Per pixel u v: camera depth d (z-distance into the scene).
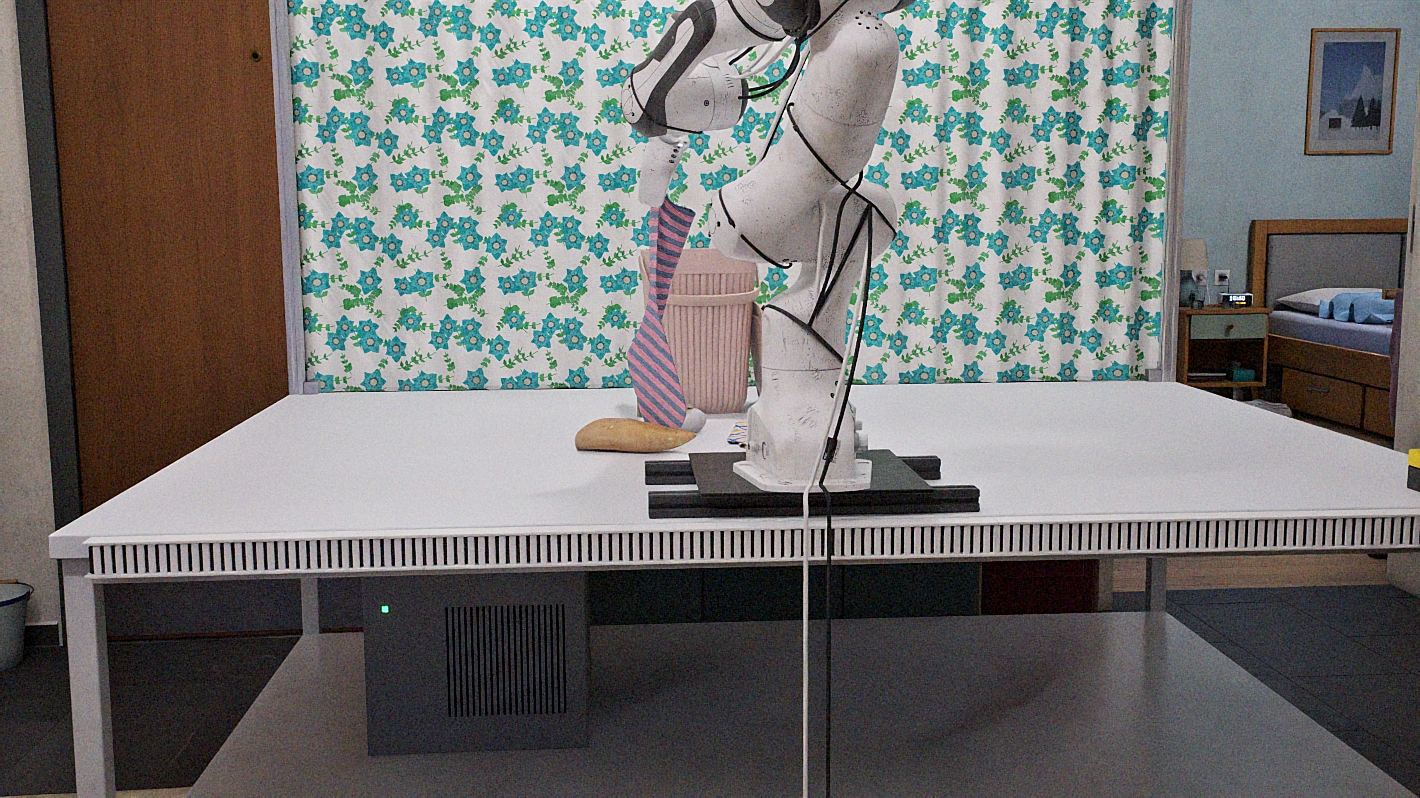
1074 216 3.095
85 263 3.596
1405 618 3.898
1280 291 7.976
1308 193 8.022
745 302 2.624
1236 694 2.632
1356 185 8.043
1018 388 3.014
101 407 3.648
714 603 3.354
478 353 3.042
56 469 3.644
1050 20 3.026
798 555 1.759
